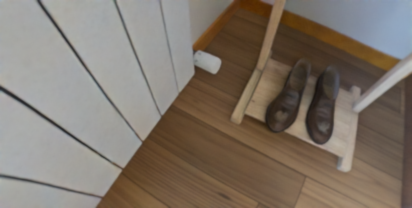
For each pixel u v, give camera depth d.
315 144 0.621
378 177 0.598
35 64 0.183
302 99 0.702
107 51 0.268
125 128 0.394
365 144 0.659
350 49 0.872
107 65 0.280
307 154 0.648
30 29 0.165
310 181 0.602
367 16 0.733
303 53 0.879
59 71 0.212
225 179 0.613
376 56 0.820
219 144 0.670
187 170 0.627
